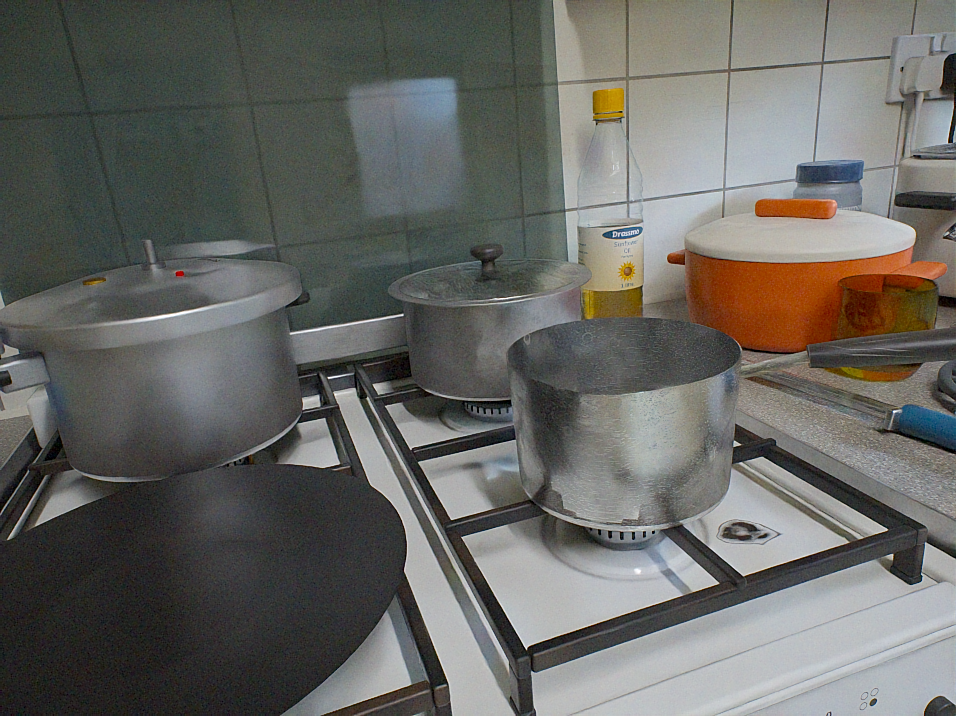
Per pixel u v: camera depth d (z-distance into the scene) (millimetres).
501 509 426
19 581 386
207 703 287
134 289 483
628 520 384
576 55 802
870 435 514
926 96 979
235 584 371
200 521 435
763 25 872
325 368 809
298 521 422
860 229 661
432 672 308
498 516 424
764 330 686
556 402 373
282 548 399
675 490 379
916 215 798
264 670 302
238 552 400
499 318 563
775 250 653
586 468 377
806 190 869
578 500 390
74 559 405
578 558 436
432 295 580
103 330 443
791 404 578
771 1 866
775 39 884
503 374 579
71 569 397
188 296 476
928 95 980
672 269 932
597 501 384
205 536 420
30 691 308
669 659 352
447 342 580
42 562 402
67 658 328
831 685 346
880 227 669
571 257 875
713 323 729
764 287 669
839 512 454
